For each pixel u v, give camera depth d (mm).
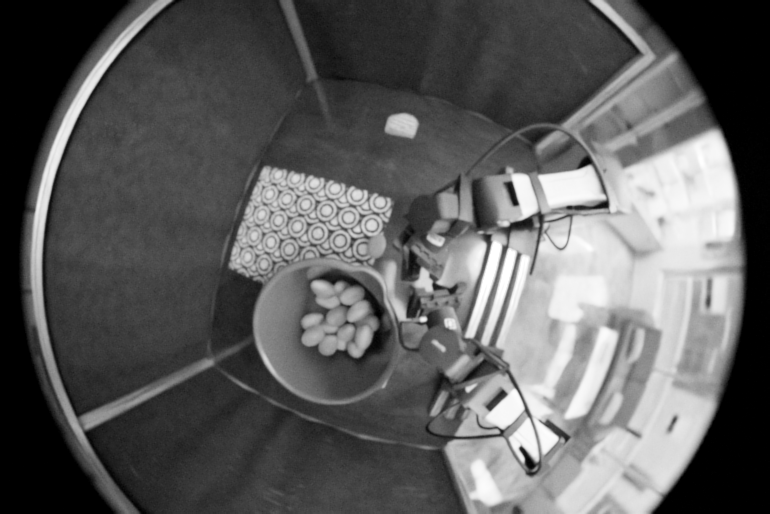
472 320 625
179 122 272
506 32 268
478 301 627
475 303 635
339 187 664
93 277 131
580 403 1059
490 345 652
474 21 279
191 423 324
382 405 642
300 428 572
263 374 643
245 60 340
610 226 1547
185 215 421
